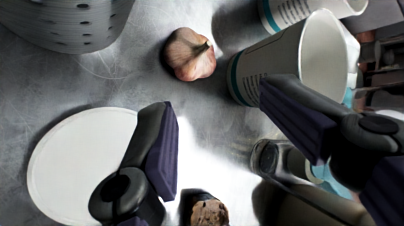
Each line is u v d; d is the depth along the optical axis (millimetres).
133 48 161
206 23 203
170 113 63
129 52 159
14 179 122
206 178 211
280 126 60
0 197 119
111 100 153
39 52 127
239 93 210
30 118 125
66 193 132
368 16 407
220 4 213
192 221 182
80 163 136
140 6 163
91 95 145
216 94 215
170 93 182
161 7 174
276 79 62
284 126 58
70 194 134
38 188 124
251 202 257
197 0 195
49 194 127
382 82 2779
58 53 132
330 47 189
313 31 184
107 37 127
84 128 137
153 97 173
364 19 418
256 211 263
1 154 118
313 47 199
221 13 214
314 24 174
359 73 1583
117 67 154
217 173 220
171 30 180
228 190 231
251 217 258
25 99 124
